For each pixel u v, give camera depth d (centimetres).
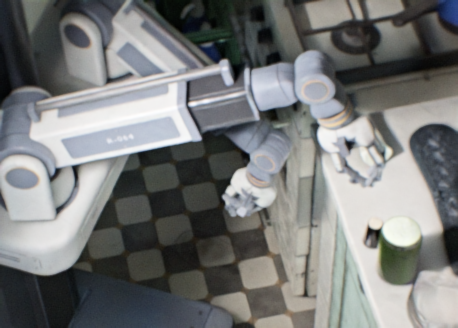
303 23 274.4
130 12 223.4
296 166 284.5
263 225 324.6
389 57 267.1
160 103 196.2
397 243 218.5
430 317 224.8
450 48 267.9
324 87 191.4
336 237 271.1
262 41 284.7
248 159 363.1
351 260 260.3
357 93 264.5
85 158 205.1
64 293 289.3
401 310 225.9
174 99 195.7
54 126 201.0
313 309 331.3
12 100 206.7
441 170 242.2
